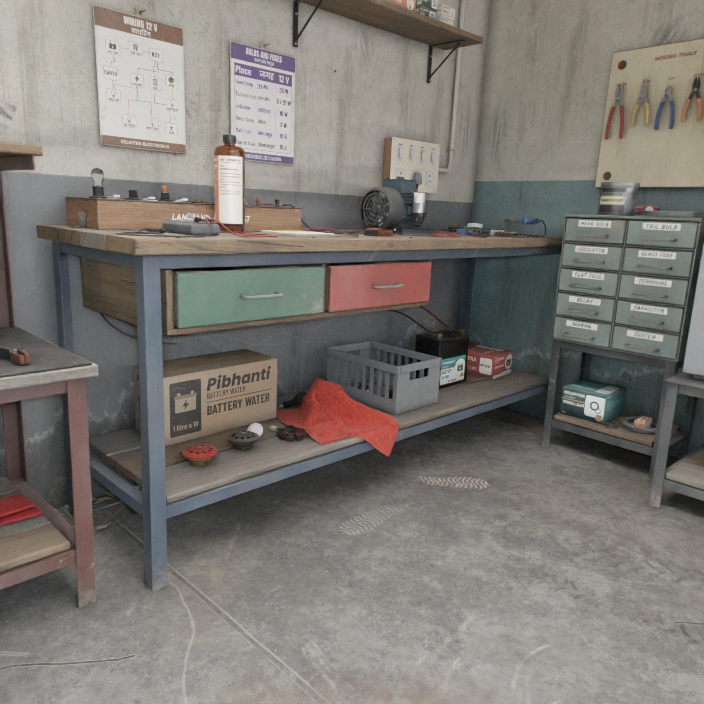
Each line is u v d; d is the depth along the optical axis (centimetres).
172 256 135.7
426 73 260.3
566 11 256.4
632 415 250.3
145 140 182.6
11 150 133.8
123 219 157.8
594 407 238.8
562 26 258.2
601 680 126.2
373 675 124.4
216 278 142.5
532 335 284.9
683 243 204.8
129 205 158.2
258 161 210.5
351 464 225.5
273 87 209.3
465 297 300.2
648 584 159.9
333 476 214.7
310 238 159.8
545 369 282.3
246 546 168.7
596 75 250.8
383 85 244.8
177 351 203.4
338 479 212.5
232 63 197.4
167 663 125.4
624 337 222.0
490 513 193.2
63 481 185.4
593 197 257.3
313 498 197.9
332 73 226.4
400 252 186.8
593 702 120.5
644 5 235.6
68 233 149.8
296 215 195.5
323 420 195.6
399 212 223.1
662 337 212.9
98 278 161.2
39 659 125.5
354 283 173.6
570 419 242.4
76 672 122.4
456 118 279.0
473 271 295.8
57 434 181.5
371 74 239.4
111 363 188.7
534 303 282.2
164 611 141.0
